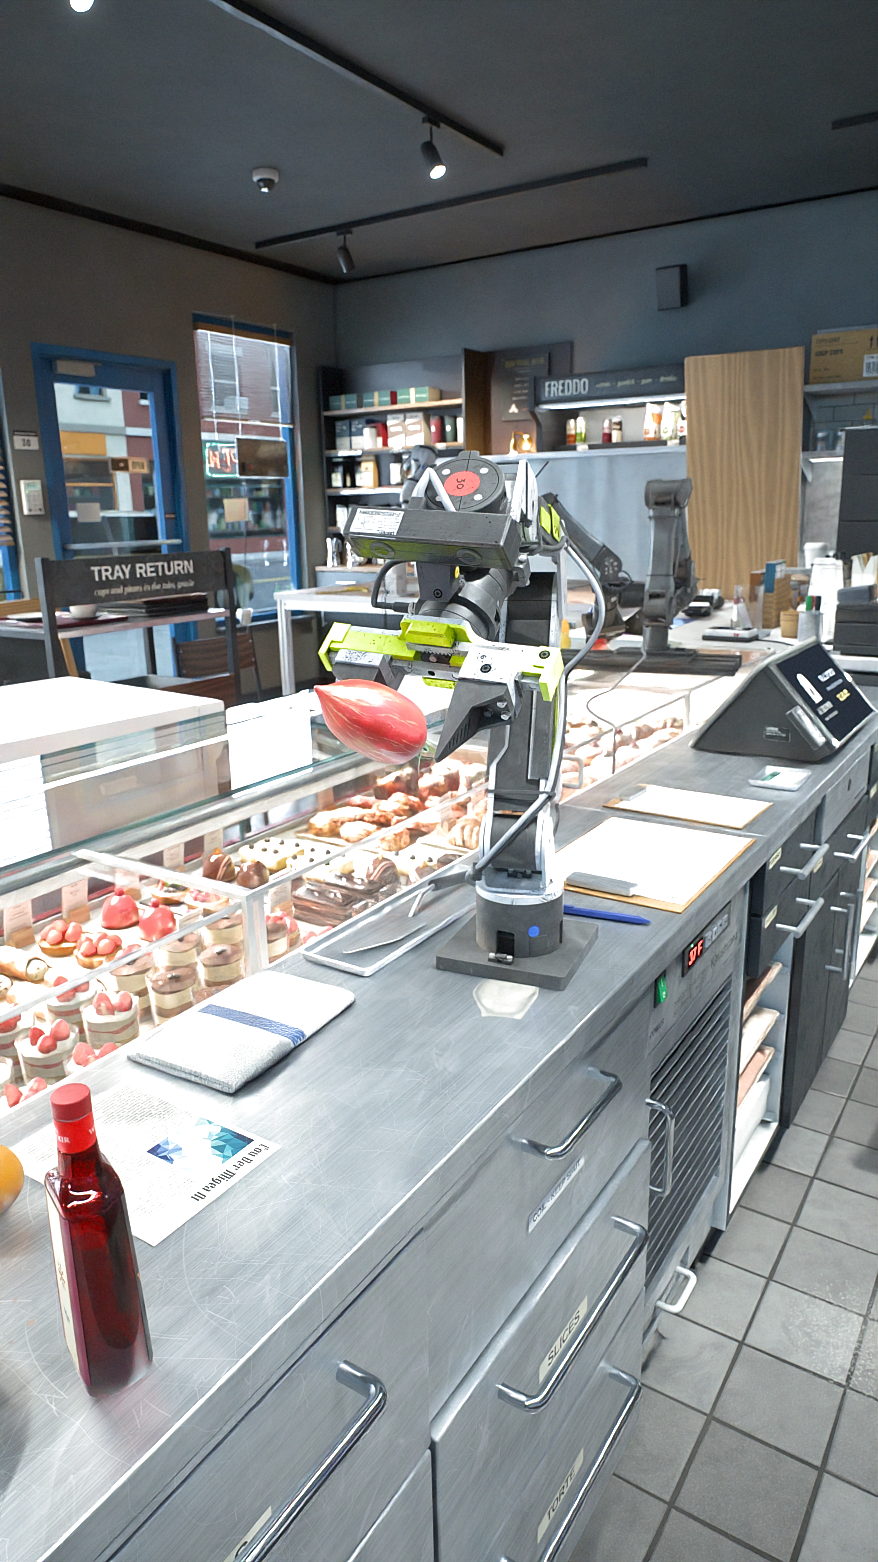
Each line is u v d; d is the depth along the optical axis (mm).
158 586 3269
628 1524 1270
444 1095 820
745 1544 1243
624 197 5033
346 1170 729
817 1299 1625
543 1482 1017
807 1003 1887
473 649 710
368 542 702
